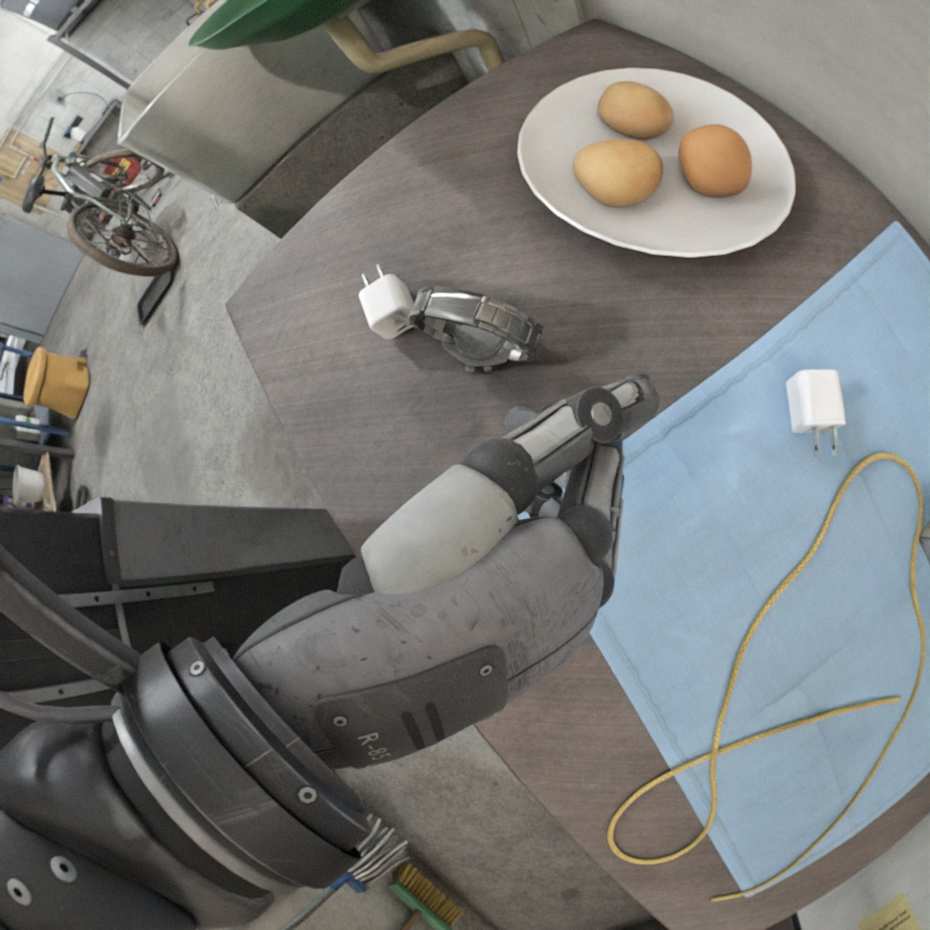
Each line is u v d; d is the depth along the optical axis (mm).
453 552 85
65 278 2432
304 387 332
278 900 574
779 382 217
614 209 257
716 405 231
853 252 198
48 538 244
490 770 963
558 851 861
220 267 1527
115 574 299
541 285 275
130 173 2179
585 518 97
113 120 1794
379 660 75
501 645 83
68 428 2022
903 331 181
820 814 158
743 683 205
